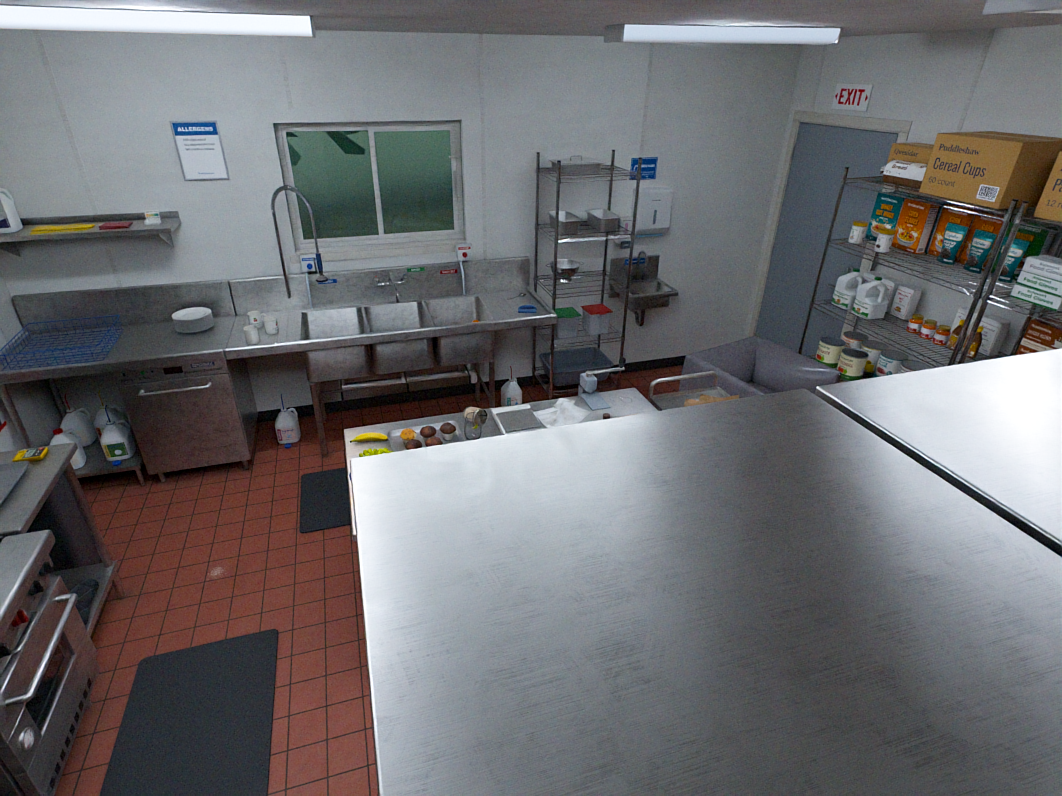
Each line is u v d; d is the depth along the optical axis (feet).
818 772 1.428
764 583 1.941
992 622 1.815
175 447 12.556
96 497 12.556
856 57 13.373
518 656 1.696
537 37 13.002
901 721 1.540
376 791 7.531
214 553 11.140
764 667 1.672
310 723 8.295
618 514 2.233
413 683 1.622
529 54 13.109
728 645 1.734
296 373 14.895
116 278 12.803
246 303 13.630
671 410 2.907
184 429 12.435
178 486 12.888
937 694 1.607
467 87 13.054
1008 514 2.283
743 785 1.400
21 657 6.613
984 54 10.843
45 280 12.462
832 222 12.622
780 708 1.567
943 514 2.247
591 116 14.090
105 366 11.376
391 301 14.570
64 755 7.335
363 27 10.735
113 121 11.577
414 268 14.359
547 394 16.557
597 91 13.872
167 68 11.442
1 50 10.682
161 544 11.344
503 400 15.718
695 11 7.041
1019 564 2.027
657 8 6.670
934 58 11.718
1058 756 1.469
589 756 1.455
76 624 7.841
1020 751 1.478
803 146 15.159
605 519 2.208
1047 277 9.193
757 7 6.539
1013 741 1.499
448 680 1.630
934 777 1.422
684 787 1.395
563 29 10.861
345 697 8.632
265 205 12.980
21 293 12.448
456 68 12.826
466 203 14.180
